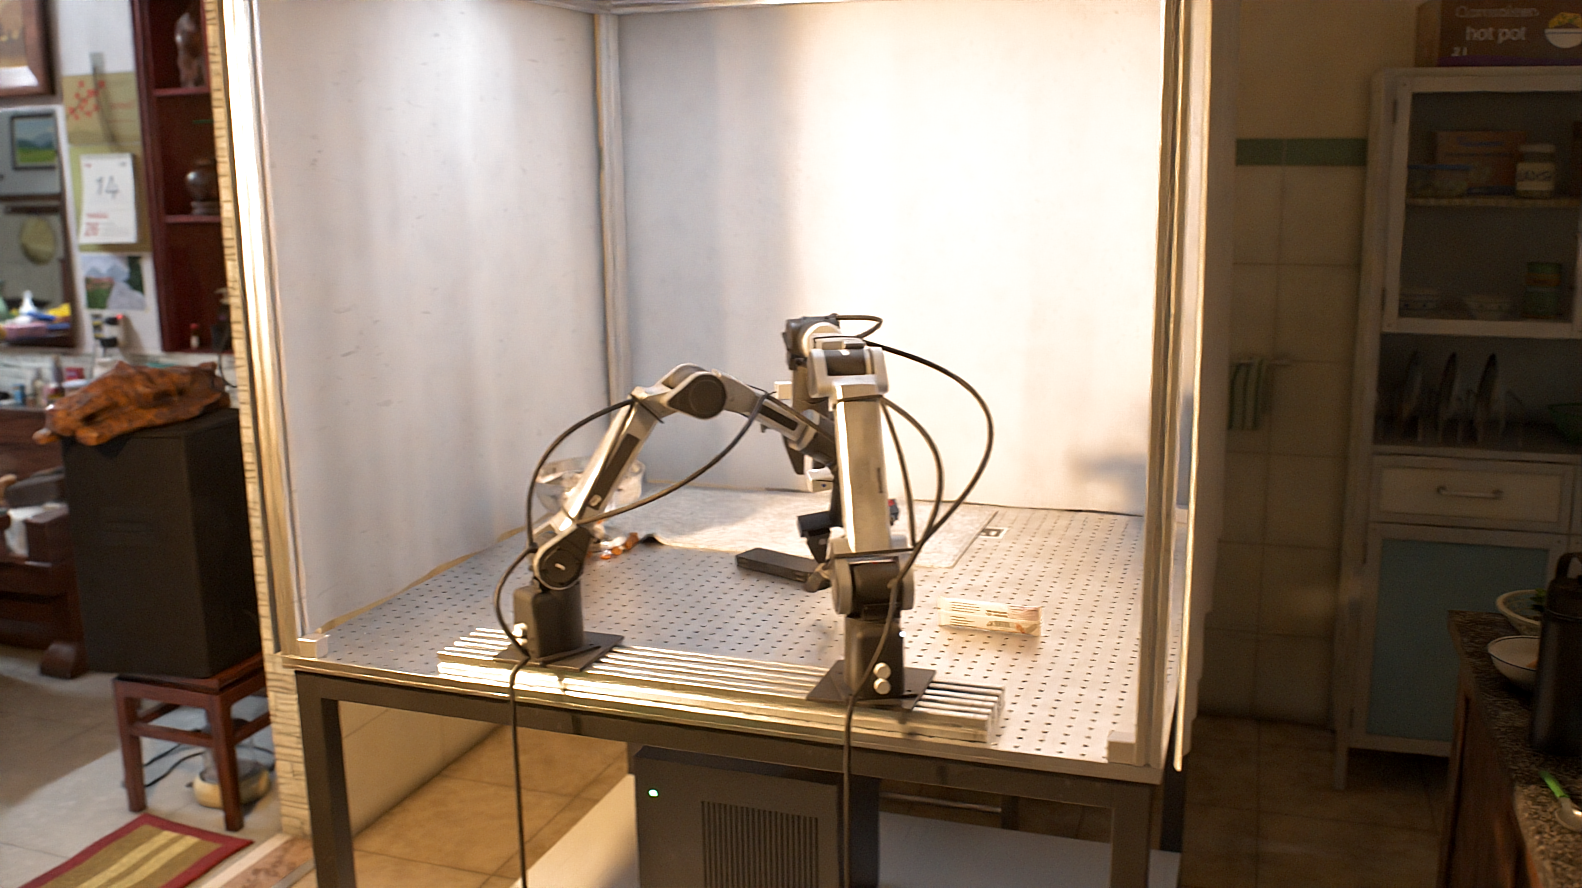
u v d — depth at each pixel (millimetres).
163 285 4660
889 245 2610
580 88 2667
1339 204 3441
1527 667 1799
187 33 4503
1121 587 2138
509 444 2494
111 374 2982
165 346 4719
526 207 2498
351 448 2045
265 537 1867
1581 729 1619
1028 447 2600
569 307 2651
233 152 1766
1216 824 3178
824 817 2231
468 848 3124
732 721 1675
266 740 3715
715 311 2759
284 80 1858
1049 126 2479
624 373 2811
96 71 4580
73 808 3315
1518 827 1632
